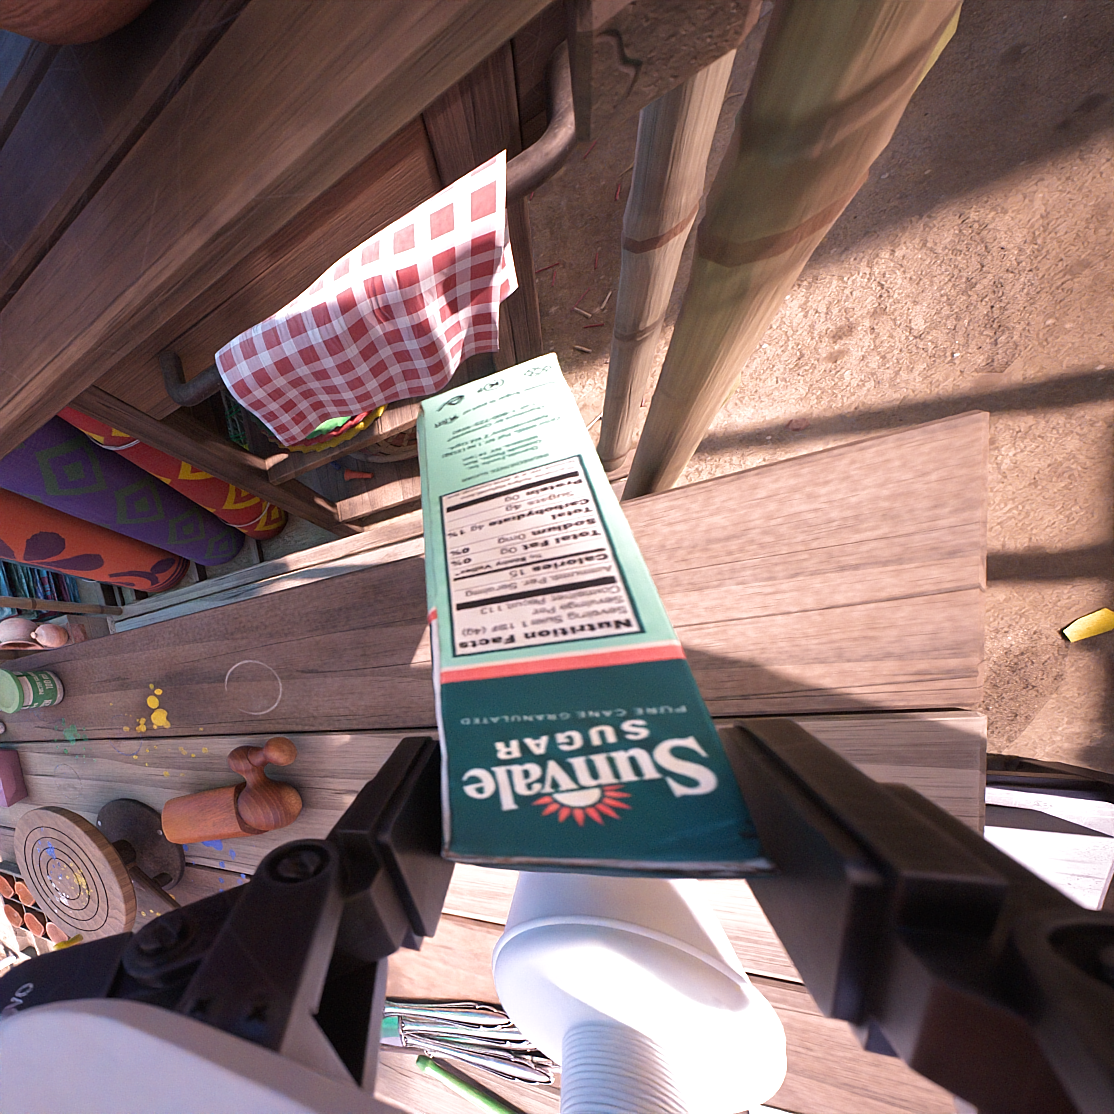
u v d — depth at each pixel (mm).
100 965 58
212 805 369
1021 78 525
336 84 72
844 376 641
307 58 74
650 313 260
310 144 78
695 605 216
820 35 71
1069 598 585
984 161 548
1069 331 544
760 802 54
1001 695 631
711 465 733
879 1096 221
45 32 82
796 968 51
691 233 688
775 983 234
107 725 506
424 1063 351
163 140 91
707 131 171
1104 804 520
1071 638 589
